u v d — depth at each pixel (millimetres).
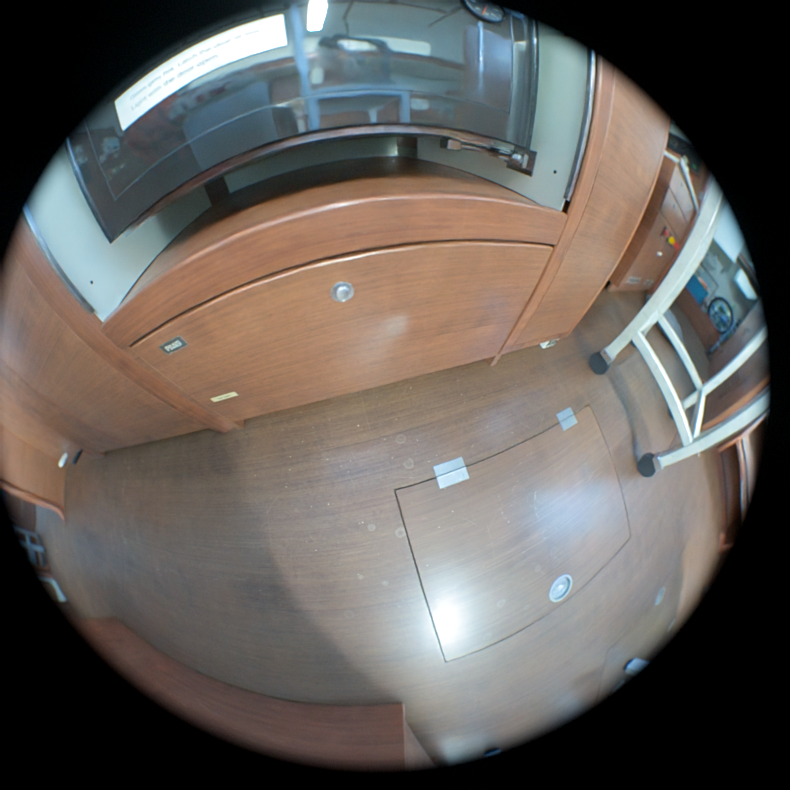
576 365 469
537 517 308
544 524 297
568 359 480
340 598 266
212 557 290
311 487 379
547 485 336
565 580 221
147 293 130
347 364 335
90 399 180
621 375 436
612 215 141
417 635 215
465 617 225
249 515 348
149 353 187
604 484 302
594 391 424
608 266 239
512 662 126
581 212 149
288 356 283
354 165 356
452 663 161
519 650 144
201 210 335
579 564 225
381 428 432
